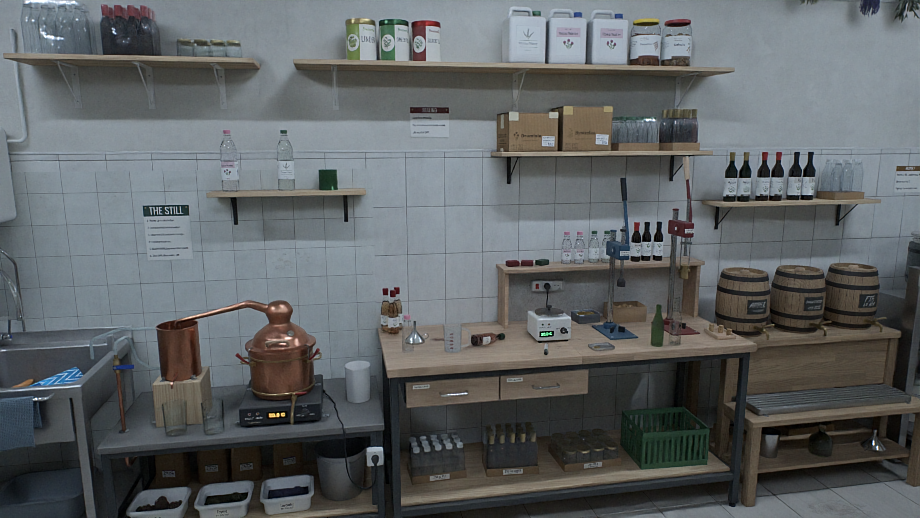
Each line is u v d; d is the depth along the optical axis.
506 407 3.585
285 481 3.017
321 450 3.074
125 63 2.789
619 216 3.502
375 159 3.198
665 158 3.490
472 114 3.248
